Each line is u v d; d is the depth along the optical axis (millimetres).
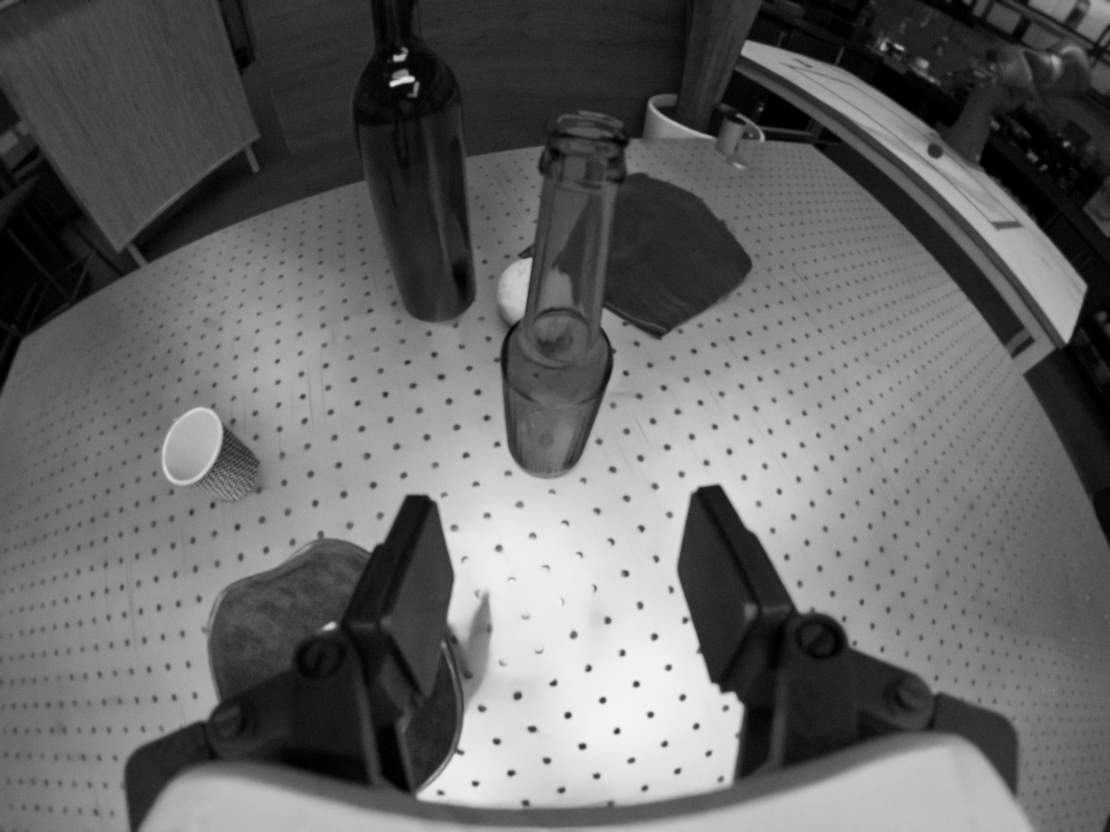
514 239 432
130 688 163
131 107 882
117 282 377
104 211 994
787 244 482
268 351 336
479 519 279
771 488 306
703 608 80
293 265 396
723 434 328
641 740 207
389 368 337
